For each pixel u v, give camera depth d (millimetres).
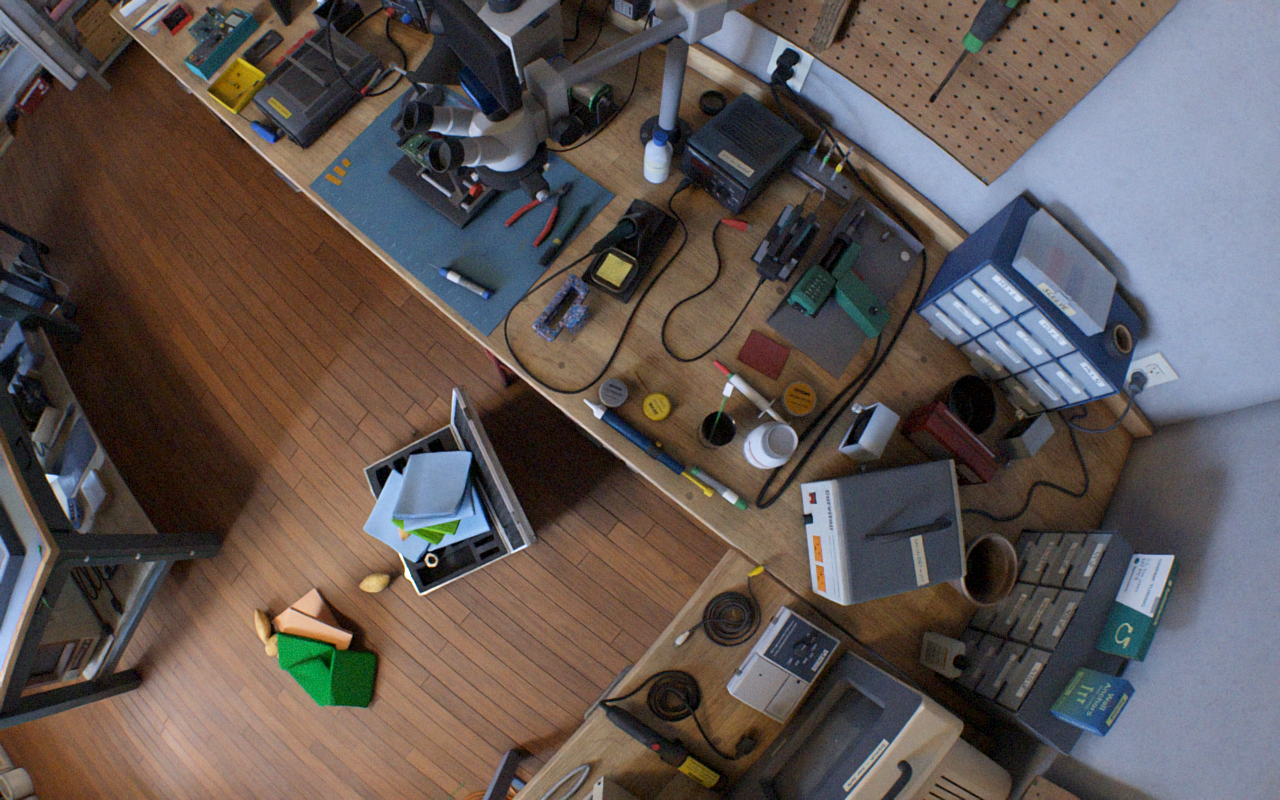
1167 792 369
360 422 1643
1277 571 399
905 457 865
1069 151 601
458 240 920
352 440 1629
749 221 937
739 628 802
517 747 1465
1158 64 398
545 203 929
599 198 938
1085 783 501
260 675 1473
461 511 1409
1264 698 318
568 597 1557
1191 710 418
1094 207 635
